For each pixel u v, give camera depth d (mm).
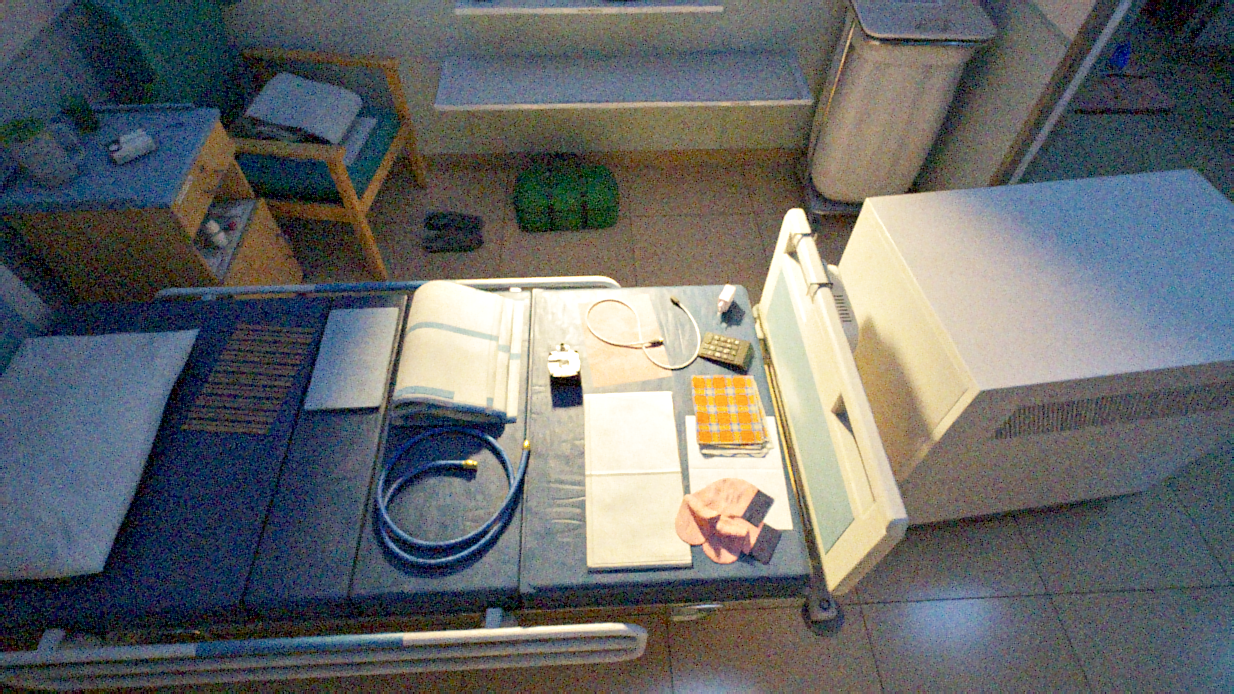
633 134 3087
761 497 1464
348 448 1530
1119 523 2107
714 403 1606
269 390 1627
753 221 2997
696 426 1560
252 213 2239
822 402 1447
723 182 3171
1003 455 1609
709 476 1497
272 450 1525
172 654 1285
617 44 2727
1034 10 2194
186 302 1810
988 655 1855
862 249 1726
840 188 2776
